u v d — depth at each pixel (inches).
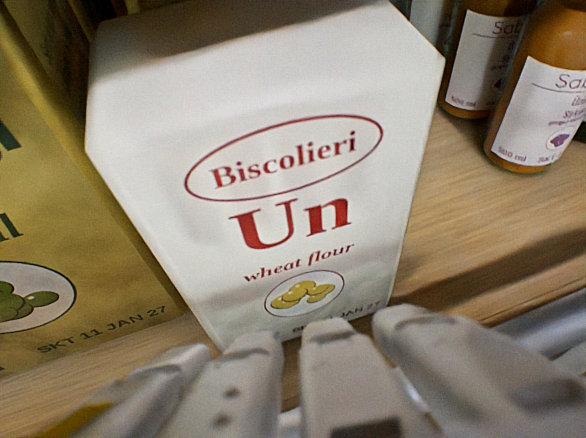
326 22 5.86
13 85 5.47
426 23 15.49
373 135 5.90
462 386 2.01
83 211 7.51
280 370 3.82
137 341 11.52
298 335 10.82
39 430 10.27
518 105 11.94
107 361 11.24
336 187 6.56
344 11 6.01
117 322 10.68
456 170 14.34
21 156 6.28
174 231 6.25
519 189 13.60
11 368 10.68
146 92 5.19
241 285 8.03
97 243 8.26
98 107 5.11
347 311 10.53
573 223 12.62
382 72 5.29
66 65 6.83
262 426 2.12
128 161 5.02
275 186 6.13
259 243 7.13
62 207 7.29
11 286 8.36
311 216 6.96
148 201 5.62
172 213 5.94
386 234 8.14
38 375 11.15
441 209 13.38
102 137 4.90
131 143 4.95
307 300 9.37
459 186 13.89
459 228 12.87
